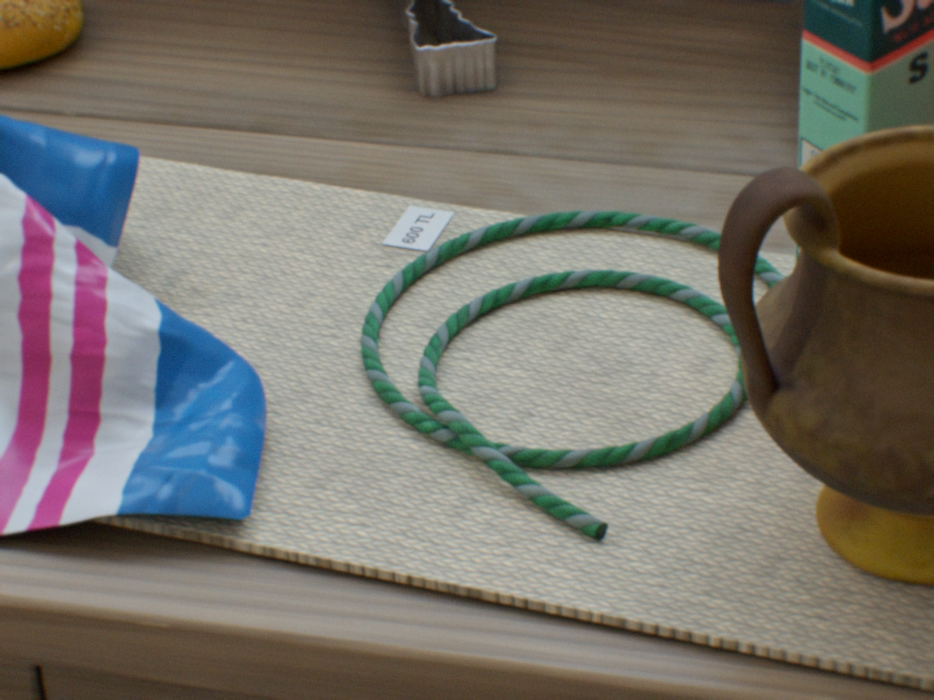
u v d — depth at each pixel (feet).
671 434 3.000
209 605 2.832
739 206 2.567
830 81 3.066
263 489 2.979
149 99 3.838
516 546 2.871
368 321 3.230
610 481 2.966
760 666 2.711
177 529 2.924
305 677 2.809
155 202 3.546
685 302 3.264
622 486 2.957
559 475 2.979
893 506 2.650
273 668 2.813
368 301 3.311
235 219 3.499
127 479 2.940
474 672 2.744
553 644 2.754
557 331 3.235
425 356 3.161
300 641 2.784
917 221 2.820
